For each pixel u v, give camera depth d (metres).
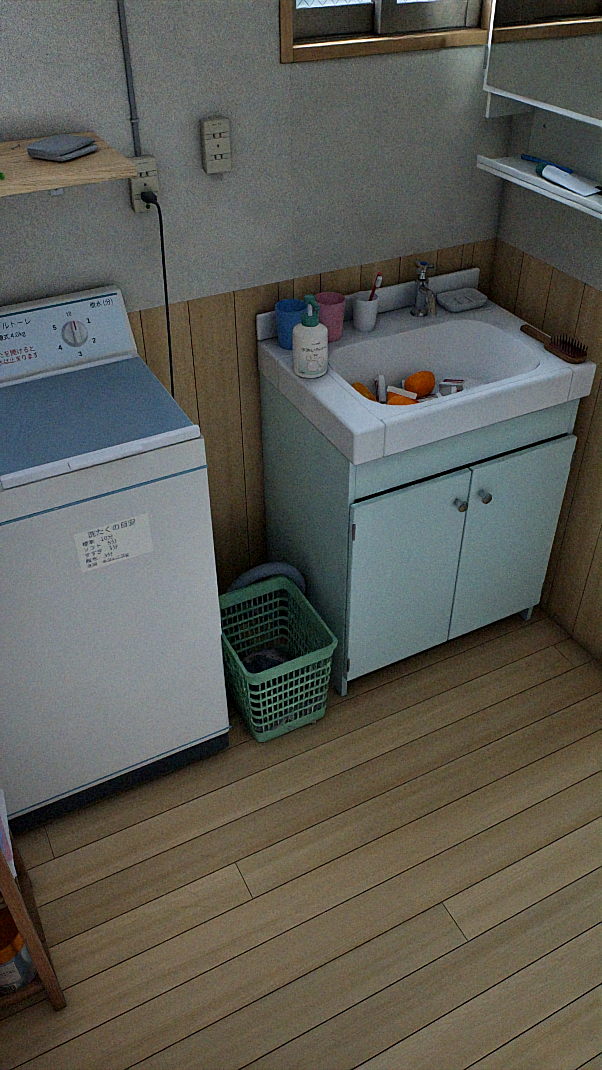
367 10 1.660
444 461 1.791
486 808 1.853
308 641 2.039
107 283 1.673
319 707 2.035
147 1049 1.477
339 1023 1.510
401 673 2.160
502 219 2.020
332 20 1.640
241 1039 1.490
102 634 1.572
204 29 1.494
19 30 1.366
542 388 1.768
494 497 1.906
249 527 2.217
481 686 2.125
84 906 1.681
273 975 1.576
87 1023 1.511
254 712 2.024
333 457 1.725
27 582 1.428
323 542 1.908
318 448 1.780
